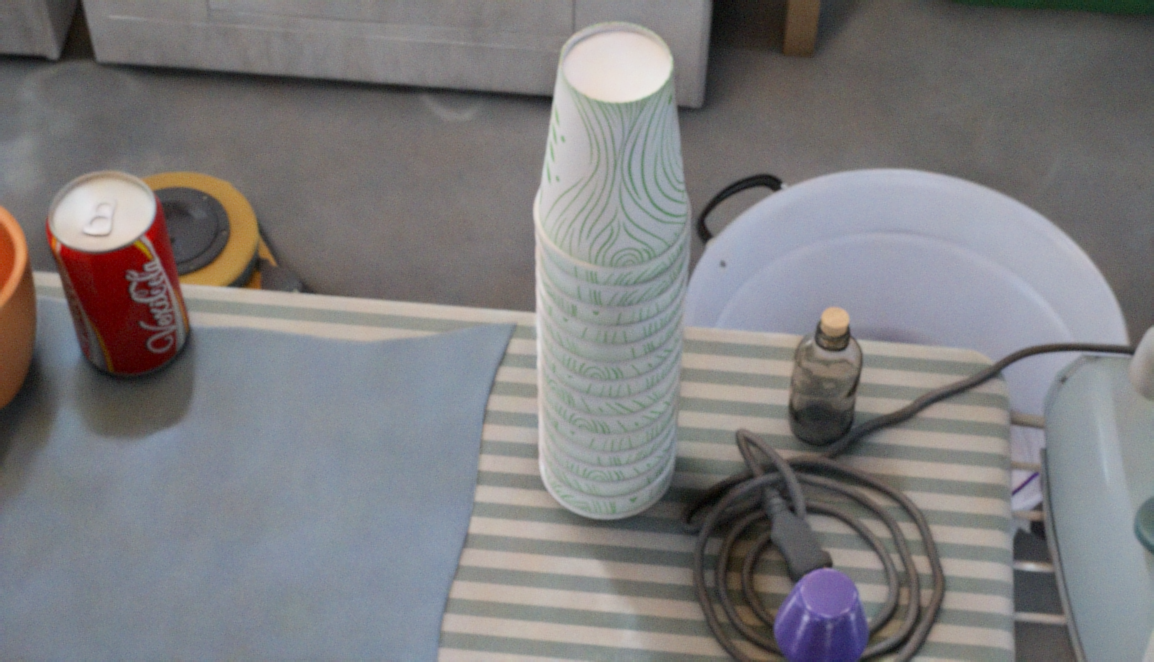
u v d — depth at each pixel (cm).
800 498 128.7
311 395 135.0
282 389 135.3
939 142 267.2
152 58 269.3
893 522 128.9
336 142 267.0
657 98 104.8
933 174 232.1
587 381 119.3
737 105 270.8
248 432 133.3
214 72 274.1
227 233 207.4
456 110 270.3
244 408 134.4
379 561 127.9
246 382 135.6
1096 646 123.1
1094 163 265.1
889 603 125.6
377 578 127.2
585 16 256.5
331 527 129.1
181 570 127.4
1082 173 264.2
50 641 124.6
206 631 125.0
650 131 105.9
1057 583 128.2
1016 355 136.3
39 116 269.6
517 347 137.3
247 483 130.9
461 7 257.4
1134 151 266.3
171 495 130.6
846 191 232.9
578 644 124.6
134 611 125.8
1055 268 228.6
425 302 252.2
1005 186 262.9
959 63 275.2
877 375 136.1
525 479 131.4
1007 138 267.6
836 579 107.8
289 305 139.3
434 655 124.1
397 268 255.2
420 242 257.5
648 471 127.2
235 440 133.0
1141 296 252.8
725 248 227.5
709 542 128.7
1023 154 266.0
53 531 129.1
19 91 272.1
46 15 266.3
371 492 130.6
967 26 279.1
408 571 127.4
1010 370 237.3
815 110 270.3
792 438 133.2
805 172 264.2
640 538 128.9
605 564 127.8
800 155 265.9
